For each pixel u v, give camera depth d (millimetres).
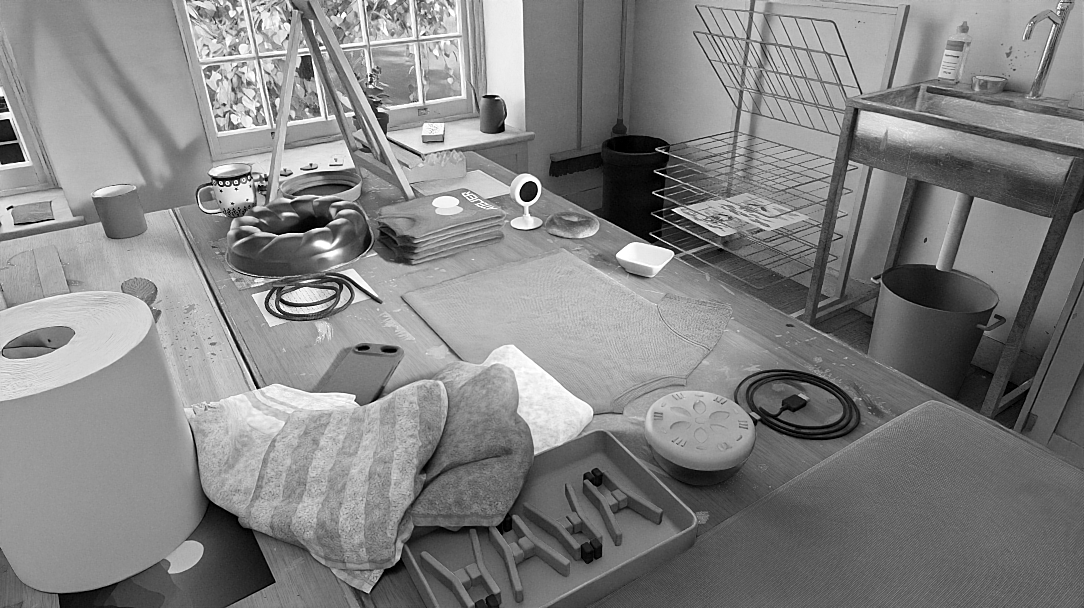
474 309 1103
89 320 650
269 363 984
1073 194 1495
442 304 1119
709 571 646
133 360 609
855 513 708
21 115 2385
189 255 1310
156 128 2282
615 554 677
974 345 1946
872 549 670
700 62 2883
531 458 728
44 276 1171
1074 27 1776
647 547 684
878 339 2065
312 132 2950
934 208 2215
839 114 2408
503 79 3108
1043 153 1532
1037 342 2063
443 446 718
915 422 827
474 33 3146
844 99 2254
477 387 756
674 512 701
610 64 3178
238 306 1132
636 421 859
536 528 707
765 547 670
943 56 1997
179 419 685
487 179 1664
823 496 727
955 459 772
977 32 1970
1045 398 1675
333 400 867
